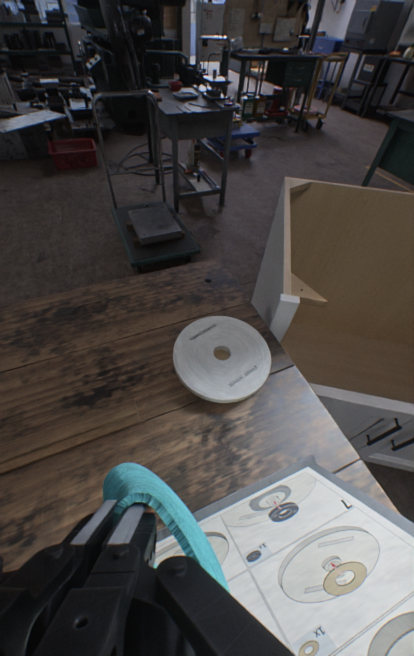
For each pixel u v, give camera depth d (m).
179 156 3.302
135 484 0.149
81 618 0.053
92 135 3.654
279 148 3.633
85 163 3.023
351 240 1.034
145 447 0.406
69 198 2.524
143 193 2.649
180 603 0.063
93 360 0.499
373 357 1.329
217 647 0.052
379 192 0.891
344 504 0.301
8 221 2.235
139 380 0.477
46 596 0.068
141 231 1.756
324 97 5.786
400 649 0.173
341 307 1.294
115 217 2.034
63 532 0.339
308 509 0.309
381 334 1.375
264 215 2.473
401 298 1.186
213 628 0.056
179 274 0.663
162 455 0.400
